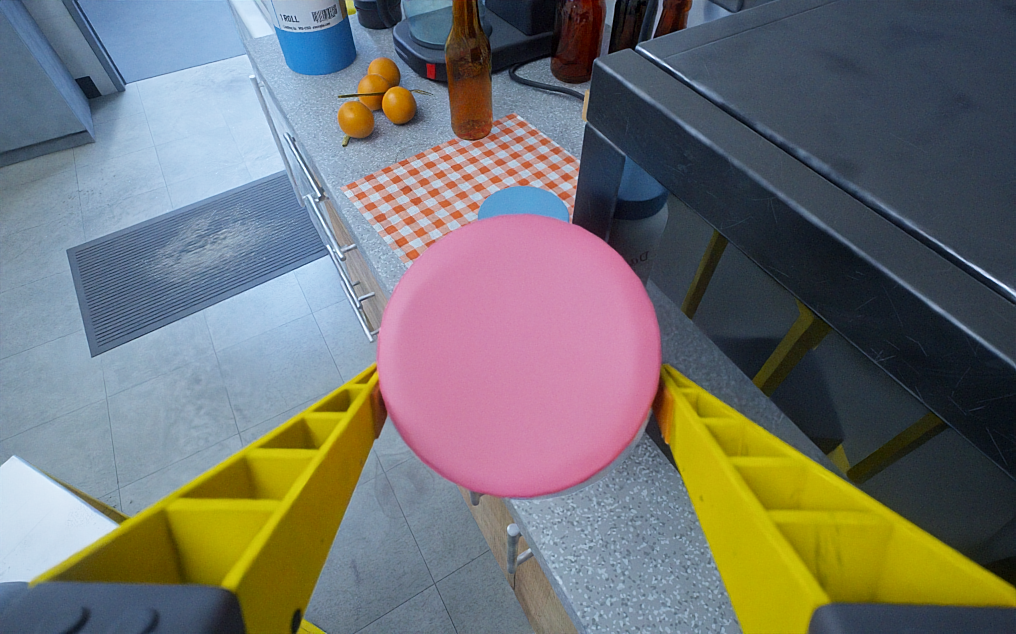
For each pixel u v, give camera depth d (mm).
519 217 130
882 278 217
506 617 1182
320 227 1657
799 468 92
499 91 833
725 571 90
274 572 75
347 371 1575
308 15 791
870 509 81
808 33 336
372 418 124
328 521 96
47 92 2065
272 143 2274
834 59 316
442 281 130
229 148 2253
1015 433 196
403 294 130
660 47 325
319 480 92
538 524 431
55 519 529
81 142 2268
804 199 242
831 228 230
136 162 2196
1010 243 221
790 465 92
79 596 64
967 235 224
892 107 284
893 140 266
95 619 61
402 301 130
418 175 704
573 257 127
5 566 502
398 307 129
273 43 932
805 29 339
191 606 62
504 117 787
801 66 311
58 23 2255
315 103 814
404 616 1184
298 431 109
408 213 658
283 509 80
